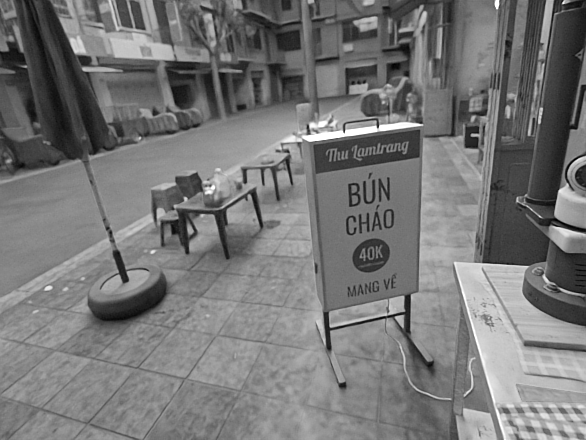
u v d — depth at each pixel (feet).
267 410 4.483
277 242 9.320
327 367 5.043
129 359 5.675
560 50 2.005
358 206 4.305
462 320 3.006
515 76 18.872
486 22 18.771
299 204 12.072
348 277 4.644
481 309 2.370
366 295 4.803
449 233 8.654
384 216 4.422
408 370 4.818
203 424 4.394
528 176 5.261
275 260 8.353
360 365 5.007
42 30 5.374
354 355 5.202
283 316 6.280
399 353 5.137
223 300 7.005
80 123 5.717
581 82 4.464
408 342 5.323
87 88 5.950
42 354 6.044
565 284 2.134
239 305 6.758
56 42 5.577
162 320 6.584
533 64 4.753
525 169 5.239
